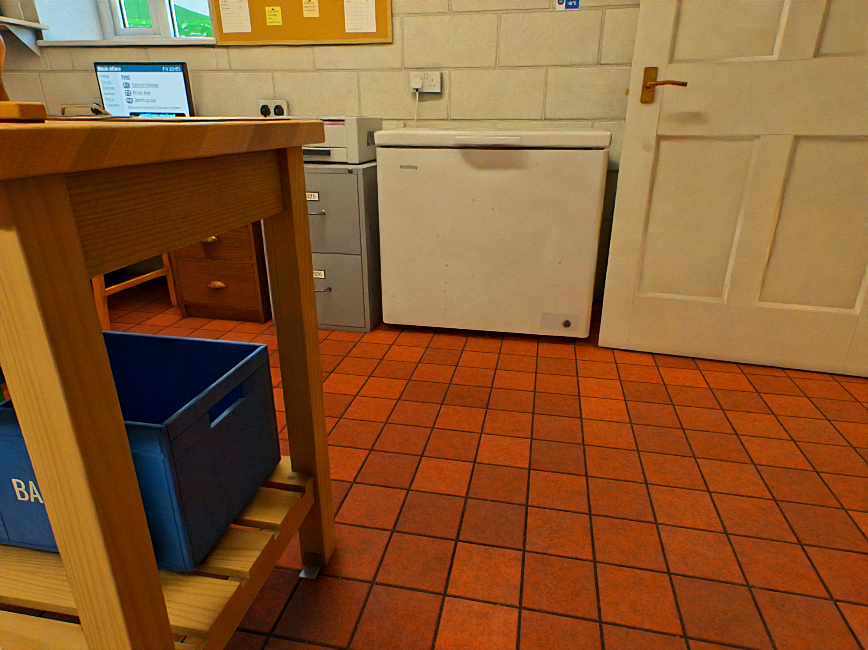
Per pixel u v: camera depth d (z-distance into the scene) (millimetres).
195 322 2551
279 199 883
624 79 2435
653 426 1702
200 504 849
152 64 2651
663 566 1178
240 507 968
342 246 2307
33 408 502
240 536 931
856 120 1758
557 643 1008
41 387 491
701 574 1159
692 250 2042
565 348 2266
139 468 783
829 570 1174
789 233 1930
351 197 2223
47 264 465
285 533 987
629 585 1131
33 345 475
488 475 1469
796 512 1341
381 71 2629
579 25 2397
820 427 1701
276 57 2702
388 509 1343
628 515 1325
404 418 1743
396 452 1571
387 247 2293
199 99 2855
